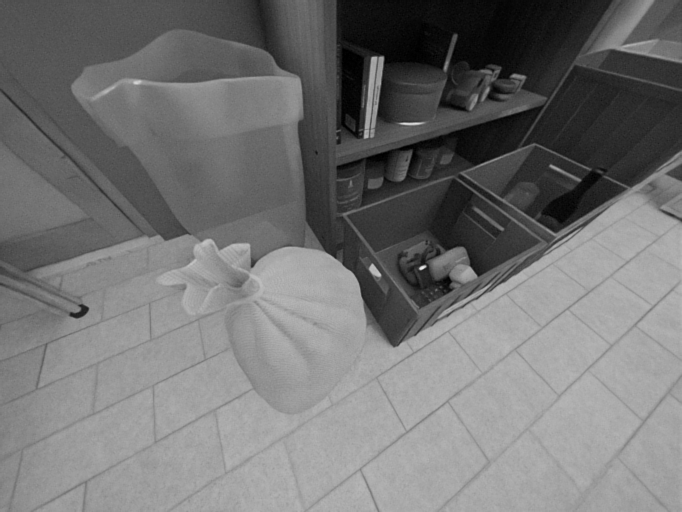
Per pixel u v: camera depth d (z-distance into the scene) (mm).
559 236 446
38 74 370
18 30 335
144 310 547
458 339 513
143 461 385
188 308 177
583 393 452
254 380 348
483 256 558
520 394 449
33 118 421
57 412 424
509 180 747
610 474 381
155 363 477
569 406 438
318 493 364
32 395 440
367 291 510
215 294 191
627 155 566
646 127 526
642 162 550
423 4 528
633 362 487
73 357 482
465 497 363
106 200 566
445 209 612
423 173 761
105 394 442
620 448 401
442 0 542
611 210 784
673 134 499
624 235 713
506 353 496
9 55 346
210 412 427
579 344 509
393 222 575
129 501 356
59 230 563
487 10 612
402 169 711
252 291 245
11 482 368
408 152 670
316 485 369
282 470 380
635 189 630
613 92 548
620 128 559
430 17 555
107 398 438
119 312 543
